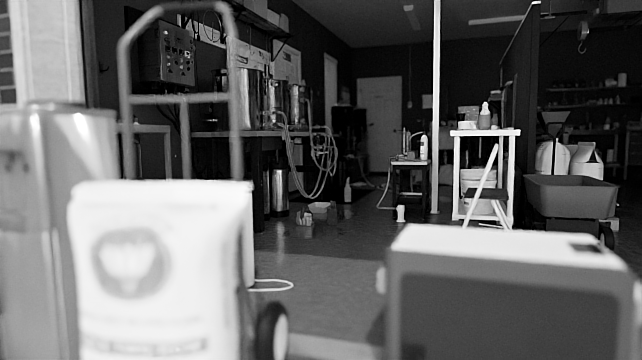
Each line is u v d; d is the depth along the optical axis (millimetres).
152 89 3015
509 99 4947
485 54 8088
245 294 1270
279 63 5446
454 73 8315
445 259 1204
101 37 2744
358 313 1889
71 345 1322
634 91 7337
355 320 1817
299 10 6054
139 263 1000
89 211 1085
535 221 3308
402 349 1279
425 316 1242
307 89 4671
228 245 1096
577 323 1094
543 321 1124
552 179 3352
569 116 7719
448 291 1209
